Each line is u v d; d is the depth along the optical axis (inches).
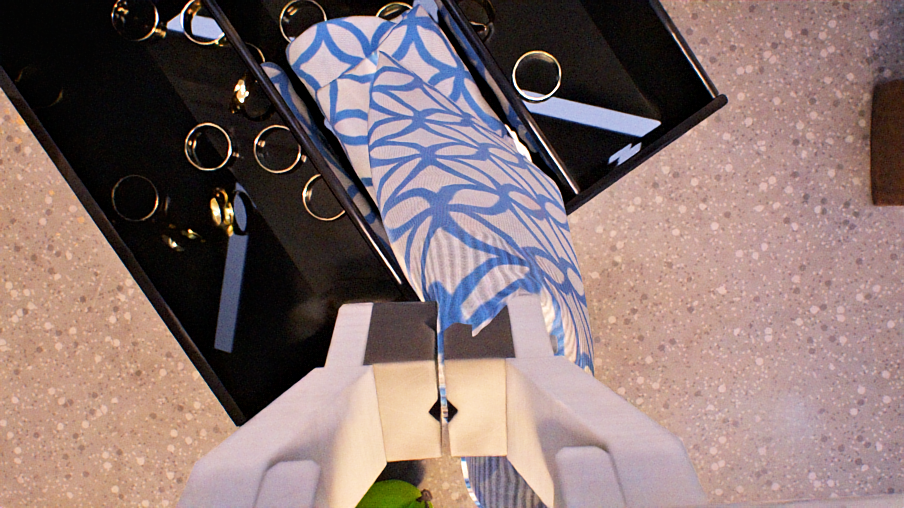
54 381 12.36
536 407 3.11
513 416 3.37
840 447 11.91
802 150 11.62
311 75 9.09
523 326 3.49
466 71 9.12
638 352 11.94
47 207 12.17
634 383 11.97
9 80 7.22
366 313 3.68
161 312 7.31
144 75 9.82
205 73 9.78
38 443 12.45
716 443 11.98
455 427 3.50
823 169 11.62
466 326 3.53
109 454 12.41
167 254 8.04
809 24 11.48
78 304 12.26
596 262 11.87
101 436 12.39
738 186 11.69
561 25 9.56
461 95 9.10
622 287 11.88
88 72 9.23
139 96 9.84
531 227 5.41
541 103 9.63
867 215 11.64
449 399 3.40
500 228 4.77
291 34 9.70
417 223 4.70
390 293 9.88
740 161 11.67
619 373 11.97
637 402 11.99
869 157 11.58
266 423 2.87
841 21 11.46
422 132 6.85
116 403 12.35
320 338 9.96
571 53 9.58
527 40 9.59
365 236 7.49
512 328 3.49
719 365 11.90
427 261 4.17
